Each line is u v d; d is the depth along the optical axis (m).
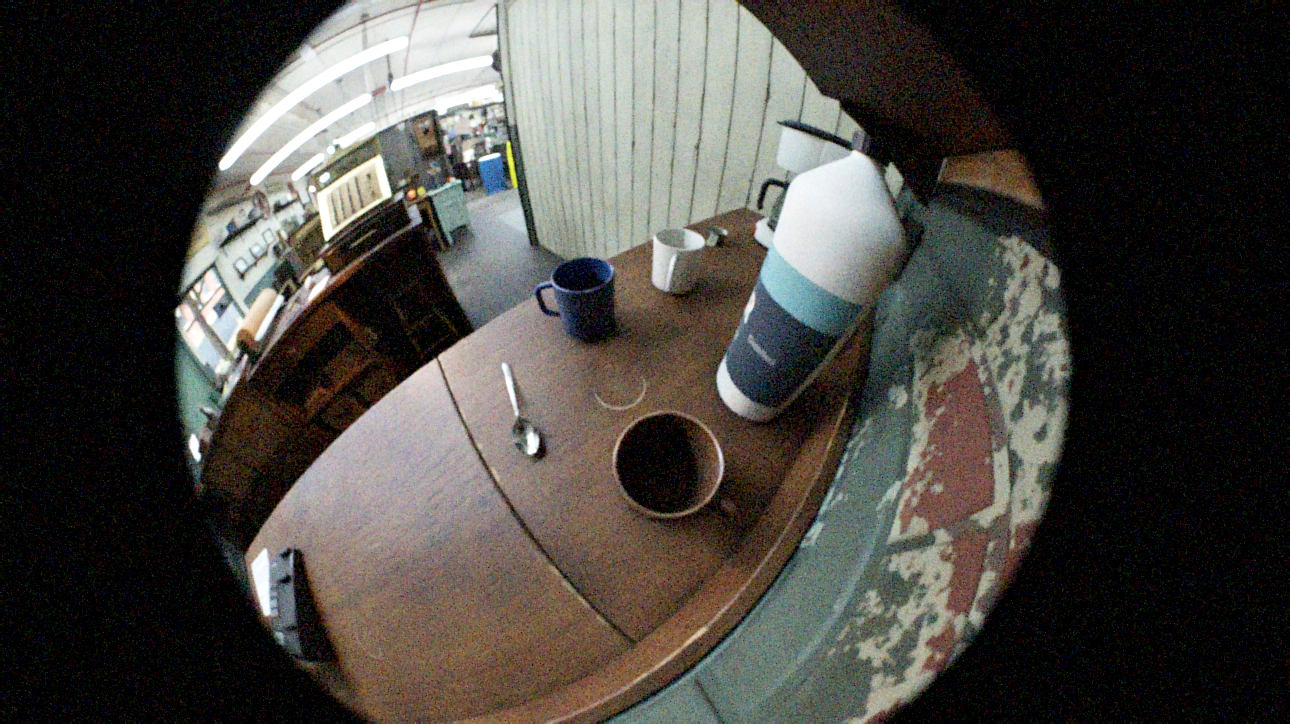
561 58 0.741
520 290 1.877
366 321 0.951
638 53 0.553
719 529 0.201
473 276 2.055
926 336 0.117
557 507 0.218
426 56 1.312
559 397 0.294
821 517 0.141
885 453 0.111
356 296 0.904
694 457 0.216
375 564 0.138
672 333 0.356
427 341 1.566
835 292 0.126
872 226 0.086
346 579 0.104
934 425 0.071
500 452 0.250
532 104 1.138
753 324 0.205
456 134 3.672
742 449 0.252
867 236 0.091
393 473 0.217
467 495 0.217
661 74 0.589
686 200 0.952
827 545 0.104
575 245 1.847
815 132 0.271
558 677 0.102
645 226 1.223
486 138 4.106
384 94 1.780
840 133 0.361
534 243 2.343
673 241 0.406
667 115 0.723
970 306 0.059
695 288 0.421
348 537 0.145
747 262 0.486
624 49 0.562
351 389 0.952
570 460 0.248
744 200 0.765
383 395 1.117
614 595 0.165
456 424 0.267
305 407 0.651
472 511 0.207
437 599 0.136
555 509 0.216
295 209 1.876
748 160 0.650
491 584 0.161
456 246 2.525
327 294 0.567
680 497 0.221
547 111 1.110
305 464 0.645
